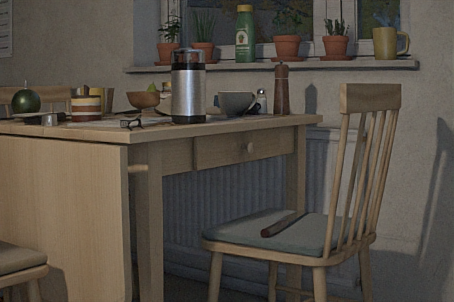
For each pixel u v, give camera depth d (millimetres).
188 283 2544
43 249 1497
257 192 2248
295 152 1954
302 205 1995
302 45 2389
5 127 1613
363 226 1590
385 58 2021
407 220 1984
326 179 2060
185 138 1531
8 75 3380
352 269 2029
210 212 2400
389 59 2020
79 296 1421
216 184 2369
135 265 2800
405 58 2123
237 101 1804
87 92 1690
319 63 2093
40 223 1493
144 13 2758
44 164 1459
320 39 2336
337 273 2067
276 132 1830
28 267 1345
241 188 2289
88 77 2929
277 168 2181
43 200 1475
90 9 2884
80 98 1657
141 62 2765
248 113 1978
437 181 1908
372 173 1560
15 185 1551
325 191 2066
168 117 1798
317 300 1467
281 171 2178
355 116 2074
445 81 1863
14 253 1381
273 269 1910
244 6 2400
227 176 2326
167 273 2682
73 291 1434
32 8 3187
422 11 1888
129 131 1333
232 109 1816
